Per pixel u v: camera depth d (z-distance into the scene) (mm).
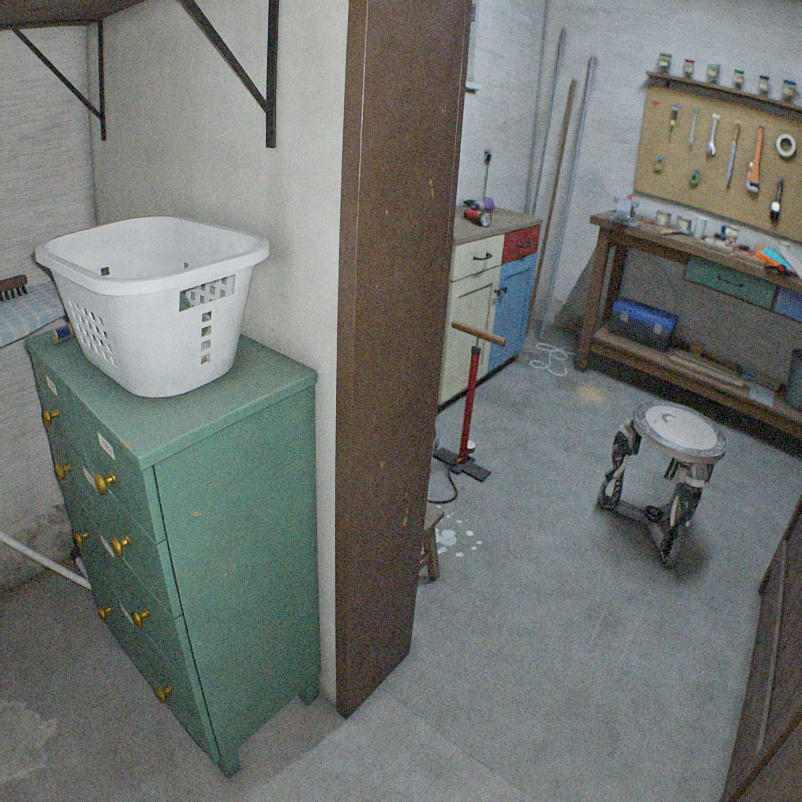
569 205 3329
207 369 885
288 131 837
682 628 1618
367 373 934
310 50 754
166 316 764
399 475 1137
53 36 1125
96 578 1239
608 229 2870
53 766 1082
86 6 940
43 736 1142
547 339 3662
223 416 821
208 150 988
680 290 3182
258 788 1146
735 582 1794
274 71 805
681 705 1372
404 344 998
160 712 1276
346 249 823
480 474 2276
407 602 1389
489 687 1439
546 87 3297
